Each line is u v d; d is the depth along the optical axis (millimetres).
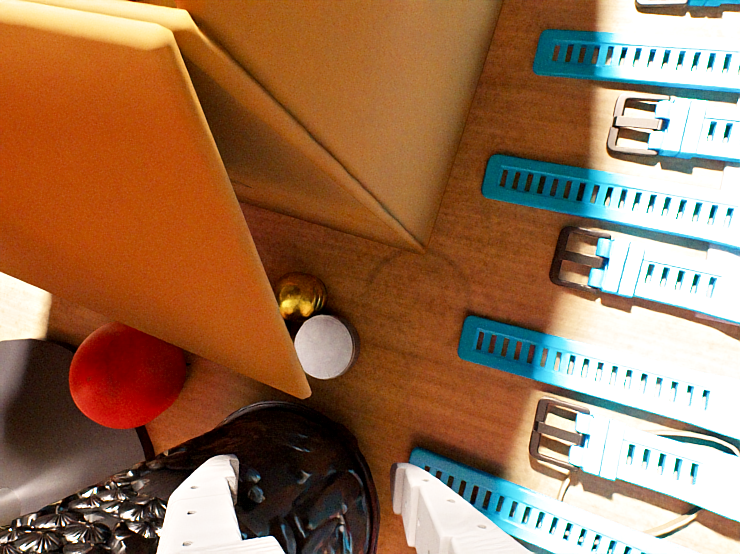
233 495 106
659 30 217
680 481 193
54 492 276
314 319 238
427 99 150
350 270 250
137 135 59
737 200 197
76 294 139
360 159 108
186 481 102
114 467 270
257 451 183
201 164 59
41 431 284
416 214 187
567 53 228
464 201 236
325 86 82
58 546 105
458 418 228
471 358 223
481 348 223
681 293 201
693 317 204
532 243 225
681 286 202
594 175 215
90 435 276
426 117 156
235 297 88
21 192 92
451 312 233
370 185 122
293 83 71
